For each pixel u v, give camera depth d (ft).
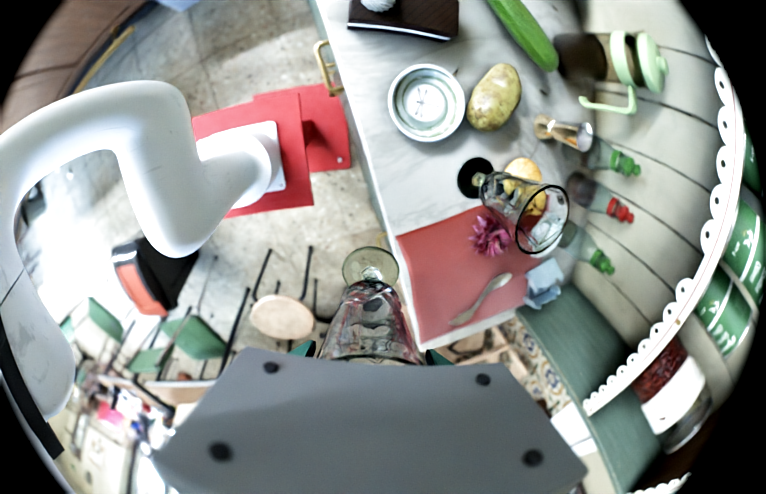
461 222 1.190
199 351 3.660
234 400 0.194
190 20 1.983
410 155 0.985
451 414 0.210
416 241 1.213
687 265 0.471
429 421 0.201
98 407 5.307
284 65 2.839
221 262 4.411
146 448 2.433
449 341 1.750
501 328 3.661
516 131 0.966
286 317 3.395
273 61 2.771
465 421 0.197
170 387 2.757
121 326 3.212
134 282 2.527
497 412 0.204
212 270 4.051
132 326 4.774
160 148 0.435
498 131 0.961
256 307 3.226
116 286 4.259
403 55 0.759
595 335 1.187
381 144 0.946
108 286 4.208
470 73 0.812
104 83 1.910
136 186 0.432
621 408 0.681
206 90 2.765
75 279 3.817
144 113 0.353
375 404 0.226
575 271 1.570
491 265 1.384
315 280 4.851
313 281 4.951
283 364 0.278
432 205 1.123
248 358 0.275
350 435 0.179
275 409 0.197
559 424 1.369
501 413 0.202
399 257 1.253
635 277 0.914
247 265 4.535
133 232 3.677
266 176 1.136
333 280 5.004
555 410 2.069
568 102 0.885
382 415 0.209
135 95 0.305
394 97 0.802
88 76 1.321
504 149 1.011
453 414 0.209
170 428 3.103
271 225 4.177
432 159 1.005
